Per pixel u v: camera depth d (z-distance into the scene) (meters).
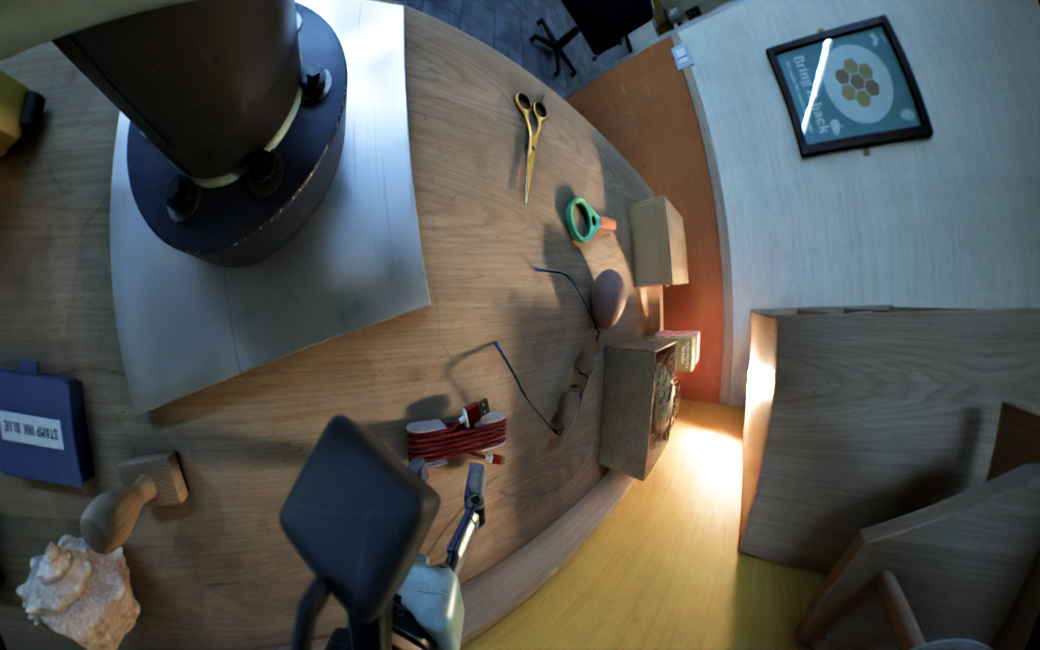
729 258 0.613
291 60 0.061
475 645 0.150
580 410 0.361
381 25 0.148
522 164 0.290
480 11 1.250
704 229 0.690
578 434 0.359
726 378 0.621
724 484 0.307
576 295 0.355
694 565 0.191
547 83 1.705
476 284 0.245
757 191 0.505
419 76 0.196
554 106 0.340
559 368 0.328
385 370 0.184
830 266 0.308
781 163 0.414
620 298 0.336
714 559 0.184
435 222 0.216
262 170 0.072
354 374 0.166
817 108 0.255
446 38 0.213
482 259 0.250
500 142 0.267
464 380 0.234
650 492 0.366
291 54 0.059
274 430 0.115
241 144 0.056
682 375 0.771
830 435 0.101
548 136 0.326
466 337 0.237
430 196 0.212
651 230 0.459
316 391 0.143
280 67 0.055
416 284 0.190
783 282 0.454
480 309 0.248
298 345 0.126
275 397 0.119
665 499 0.335
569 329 0.343
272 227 0.090
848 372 0.091
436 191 0.216
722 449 0.410
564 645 0.148
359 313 0.158
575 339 0.352
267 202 0.082
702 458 0.409
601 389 0.404
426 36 0.196
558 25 1.910
